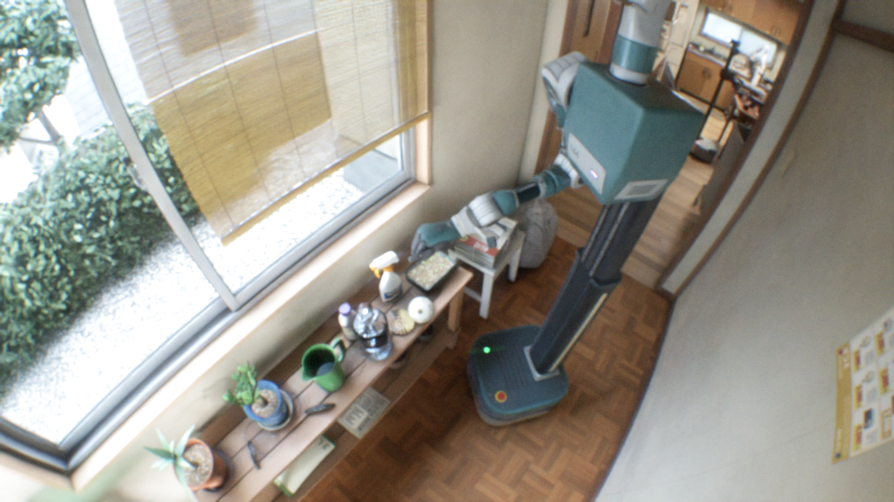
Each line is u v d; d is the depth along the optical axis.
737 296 1.012
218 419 0.923
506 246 1.639
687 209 2.514
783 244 0.787
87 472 0.551
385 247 1.338
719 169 2.083
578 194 2.583
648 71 0.449
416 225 1.448
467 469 1.341
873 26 0.305
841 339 0.371
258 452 0.869
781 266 0.755
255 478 0.814
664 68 4.001
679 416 0.982
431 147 1.248
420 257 0.843
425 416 1.508
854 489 0.173
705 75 4.096
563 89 0.599
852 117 0.470
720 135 3.417
